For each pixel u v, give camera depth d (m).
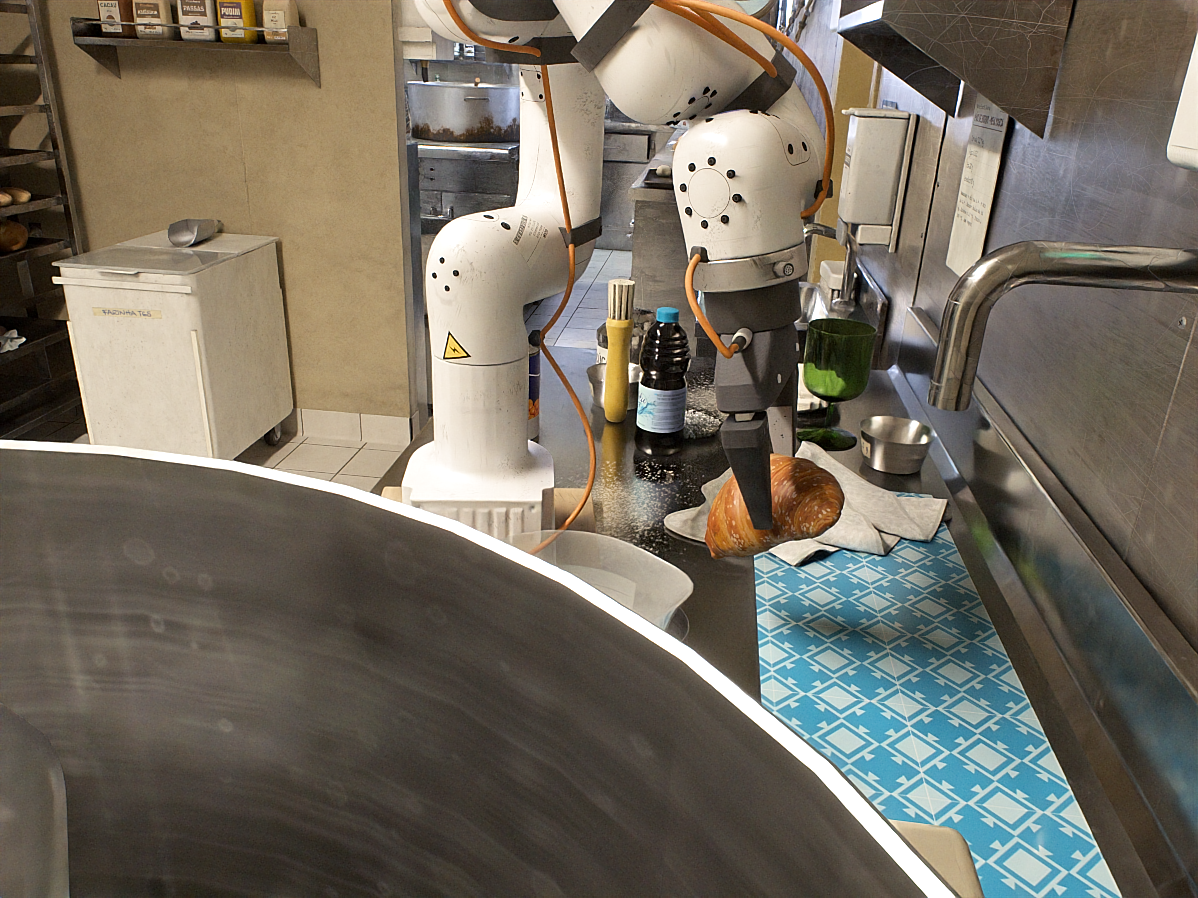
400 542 0.160
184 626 0.189
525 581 0.145
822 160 0.607
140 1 2.698
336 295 3.120
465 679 0.163
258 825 0.207
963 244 1.134
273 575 0.178
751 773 0.114
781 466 0.652
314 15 2.784
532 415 1.060
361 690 0.180
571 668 0.143
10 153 2.947
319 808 0.198
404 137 2.951
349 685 0.181
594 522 0.859
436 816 0.181
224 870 0.216
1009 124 1.010
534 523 0.736
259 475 0.170
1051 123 0.881
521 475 0.769
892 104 1.701
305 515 0.169
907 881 0.091
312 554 0.172
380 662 0.174
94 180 3.075
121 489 0.179
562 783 0.153
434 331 0.728
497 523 0.733
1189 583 0.572
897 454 1.015
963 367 0.393
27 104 3.005
